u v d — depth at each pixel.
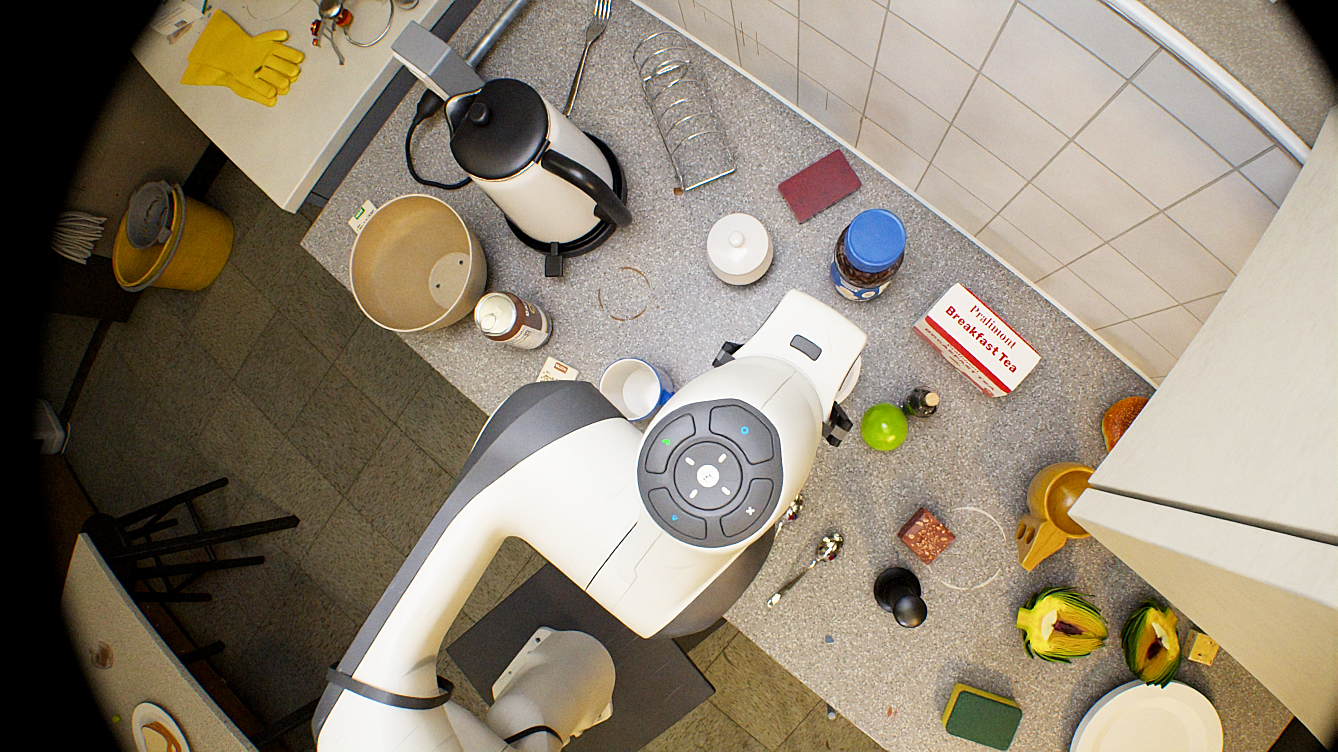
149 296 1.973
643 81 0.769
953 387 0.792
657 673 0.973
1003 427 0.784
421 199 0.765
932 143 0.660
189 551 1.933
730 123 0.830
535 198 0.694
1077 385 0.774
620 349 0.842
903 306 0.801
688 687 0.967
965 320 0.717
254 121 0.920
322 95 0.905
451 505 0.333
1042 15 0.398
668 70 0.827
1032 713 0.773
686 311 0.833
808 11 0.596
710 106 0.754
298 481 1.881
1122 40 0.367
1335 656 0.155
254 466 1.902
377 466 1.848
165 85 0.951
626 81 0.848
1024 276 0.779
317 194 0.963
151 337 1.967
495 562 1.799
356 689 0.294
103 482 1.992
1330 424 0.169
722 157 0.831
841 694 0.802
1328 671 0.172
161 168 1.736
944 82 0.549
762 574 0.816
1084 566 0.769
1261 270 0.271
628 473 0.338
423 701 0.306
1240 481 0.196
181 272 1.786
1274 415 0.200
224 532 1.585
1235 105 0.339
